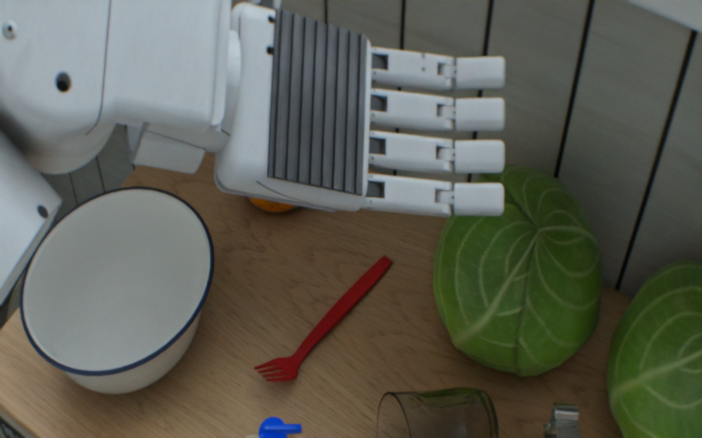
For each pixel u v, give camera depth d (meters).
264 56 0.365
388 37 0.758
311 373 0.714
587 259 0.630
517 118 0.727
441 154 0.408
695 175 0.645
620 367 0.611
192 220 0.725
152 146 0.337
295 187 0.377
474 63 0.402
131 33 0.292
